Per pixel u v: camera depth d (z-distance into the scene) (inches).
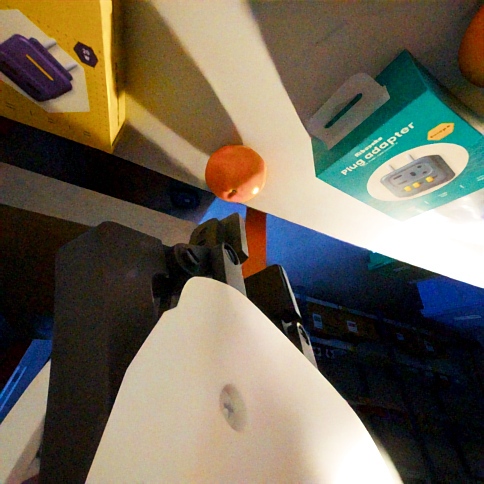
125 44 8.37
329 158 8.89
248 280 6.19
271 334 2.60
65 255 2.28
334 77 8.67
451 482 92.91
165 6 7.61
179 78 8.95
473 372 145.93
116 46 7.81
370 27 7.73
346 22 7.65
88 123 8.78
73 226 11.27
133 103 9.78
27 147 18.03
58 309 2.07
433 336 128.02
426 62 8.37
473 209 13.43
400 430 113.26
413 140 7.90
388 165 8.63
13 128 16.04
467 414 133.44
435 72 8.58
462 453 118.95
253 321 2.40
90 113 8.49
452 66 8.47
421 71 7.58
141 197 31.51
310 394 2.48
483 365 143.61
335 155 8.69
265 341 2.33
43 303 20.23
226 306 2.13
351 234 15.68
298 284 106.29
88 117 8.61
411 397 124.19
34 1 6.52
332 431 2.39
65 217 10.85
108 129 8.88
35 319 23.83
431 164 8.57
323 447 2.05
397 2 7.36
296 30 7.79
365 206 13.55
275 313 4.96
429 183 9.21
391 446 108.04
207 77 8.85
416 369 112.92
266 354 2.18
